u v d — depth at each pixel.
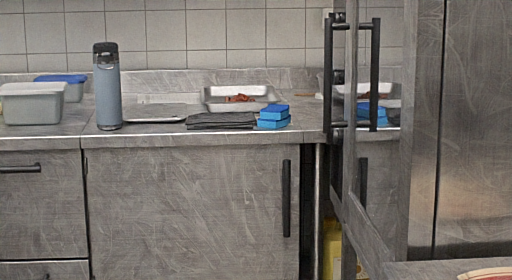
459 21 1.306
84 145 2.286
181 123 2.425
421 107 1.339
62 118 2.510
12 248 2.390
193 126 2.367
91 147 2.289
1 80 2.895
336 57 2.094
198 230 2.419
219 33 2.934
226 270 2.458
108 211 2.383
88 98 2.835
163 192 2.381
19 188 2.345
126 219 2.393
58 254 2.405
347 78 1.928
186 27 2.920
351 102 1.894
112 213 2.385
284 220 2.370
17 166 2.274
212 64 2.961
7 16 2.861
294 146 2.375
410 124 1.361
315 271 2.525
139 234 2.408
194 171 2.371
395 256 1.488
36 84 2.469
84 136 2.280
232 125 2.355
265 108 2.368
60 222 2.380
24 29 2.877
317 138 2.333
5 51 2.892
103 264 2.424
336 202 2.158
